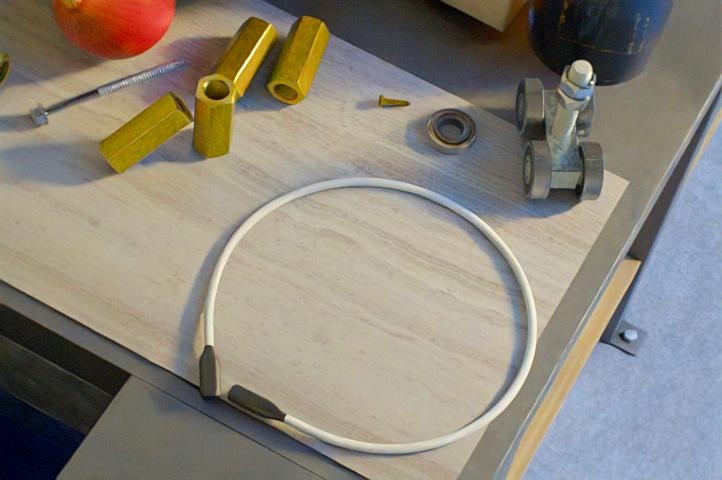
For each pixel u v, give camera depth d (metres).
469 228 1.081
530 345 1.037
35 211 1.057
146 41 1.085
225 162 1.089
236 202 1.074
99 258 1.044
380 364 1.026
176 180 1.078
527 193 1.087
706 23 1.188
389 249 1.068
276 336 1.029
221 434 0.995
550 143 1.087
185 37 1.136
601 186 1.076
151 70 1.112
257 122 1.107
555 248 1.080
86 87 1.107
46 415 1.593
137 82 1.108
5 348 1.069
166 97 1.054
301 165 1.093
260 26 1.118
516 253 1.075
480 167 1.106
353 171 1.095
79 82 1.109
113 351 1.015
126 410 0.997
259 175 1.086
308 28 1.121
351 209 1.080
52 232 1.050
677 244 2.189
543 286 1.065
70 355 1.031
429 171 1.100
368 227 1.074
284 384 1.013
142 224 1.059
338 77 1.131
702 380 2.091
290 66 1.104
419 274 1.060
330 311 1.041
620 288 1.932
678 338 2.118
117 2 1.062
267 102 1.115
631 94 1.150
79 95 1.104
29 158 1.076
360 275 1.056
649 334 2.117
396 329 1.039
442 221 1.082
